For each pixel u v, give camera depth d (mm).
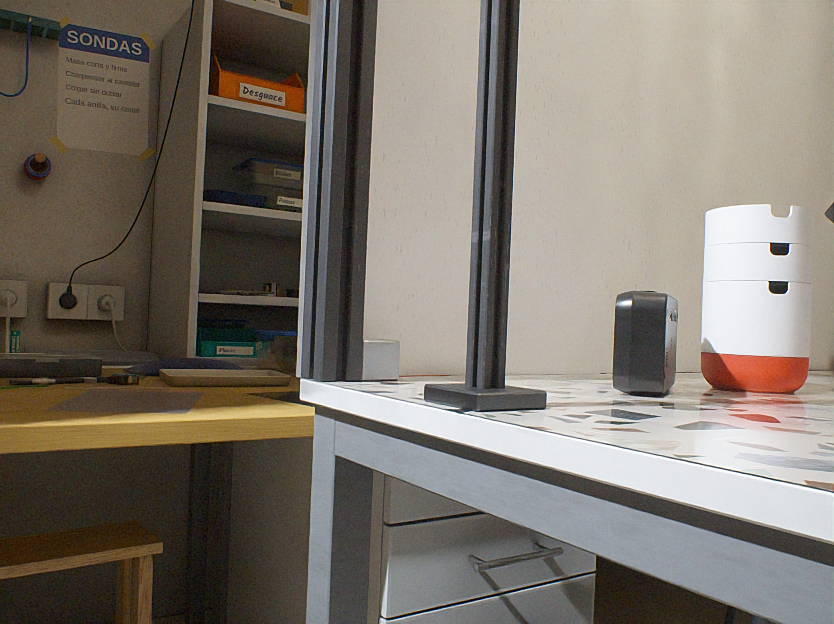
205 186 1850
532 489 397
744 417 469
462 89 734
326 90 607
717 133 990
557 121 812
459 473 452
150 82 1793
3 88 1614
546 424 400
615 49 870
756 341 657
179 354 1534
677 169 941
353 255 610
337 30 598
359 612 607
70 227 1698
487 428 416
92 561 1061
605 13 855
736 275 669
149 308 1787
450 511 1035
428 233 714
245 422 832
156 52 1799
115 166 1751
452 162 729
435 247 720
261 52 1814
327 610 591
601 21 850
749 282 661
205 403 937
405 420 487
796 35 1108
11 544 1079
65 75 1684
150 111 1794
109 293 1709
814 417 483
